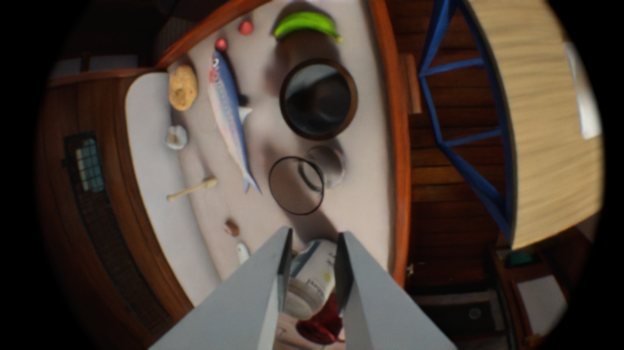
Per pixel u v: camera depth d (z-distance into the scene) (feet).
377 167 0.821
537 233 0.518
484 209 3.144
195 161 1.285
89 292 0.534
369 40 0.690
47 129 0.385
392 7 2.850
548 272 1.576
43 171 0.372
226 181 1.195
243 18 0.862
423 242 3.836
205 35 0.959
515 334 1.118
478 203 3.180
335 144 0.866
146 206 1.090
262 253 0.219
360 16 0.669
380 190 0.840
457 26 2.486
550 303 1.066
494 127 2.657
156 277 1.089
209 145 1.180
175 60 1.148
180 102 1.090
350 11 0.676
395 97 0.616
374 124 0.780
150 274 1.049
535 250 2.295
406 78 1.000
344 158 0.866
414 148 3.488
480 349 1.240
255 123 0.997
